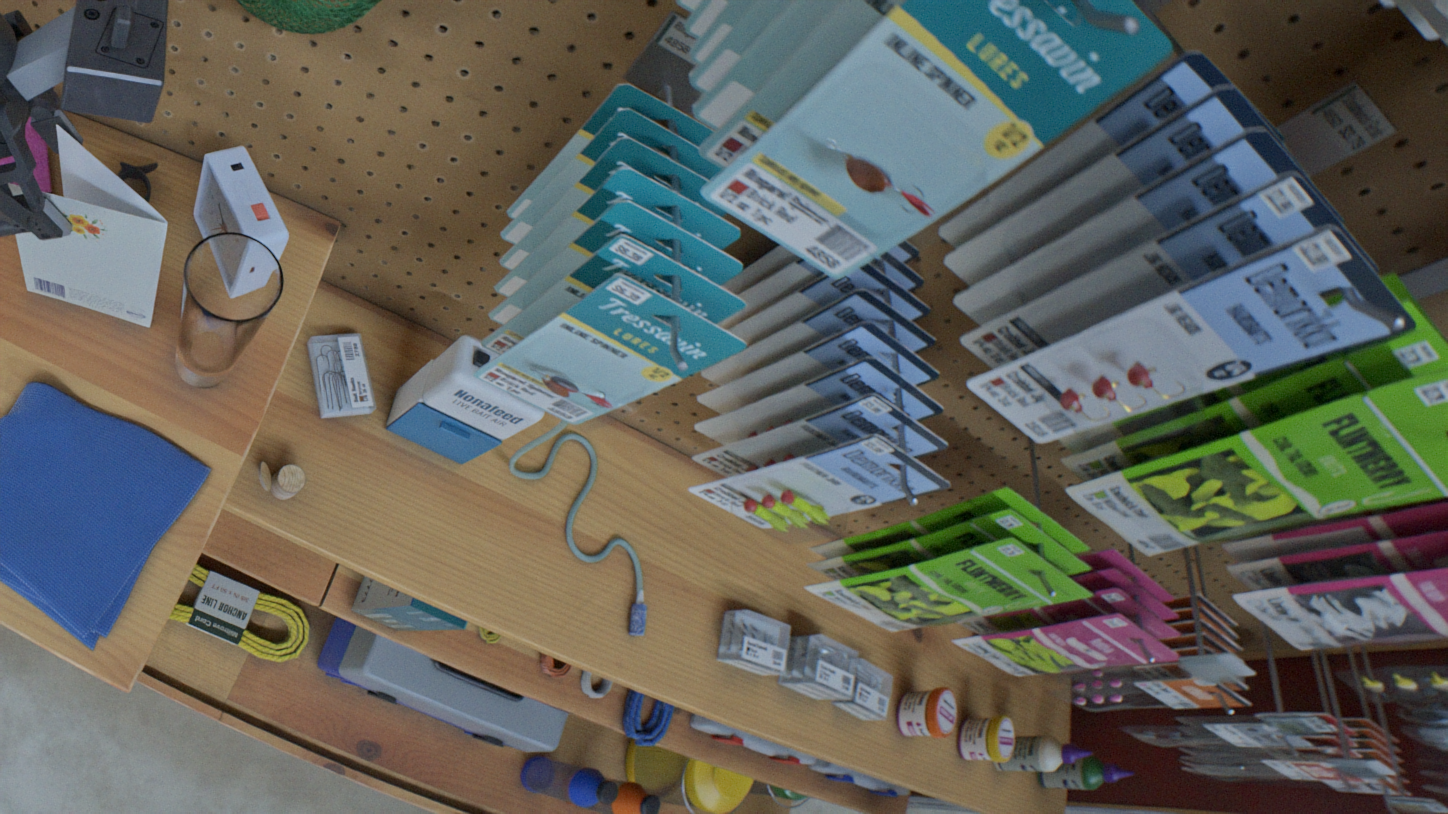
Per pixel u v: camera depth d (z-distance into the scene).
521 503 0.529
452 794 0.836
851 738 0.353
